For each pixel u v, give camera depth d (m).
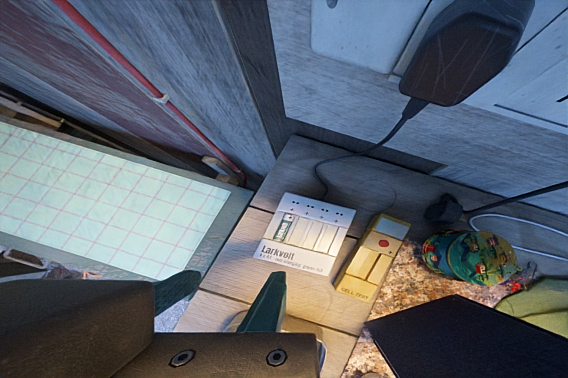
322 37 0.106
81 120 0.658
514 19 0.066
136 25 0.187
